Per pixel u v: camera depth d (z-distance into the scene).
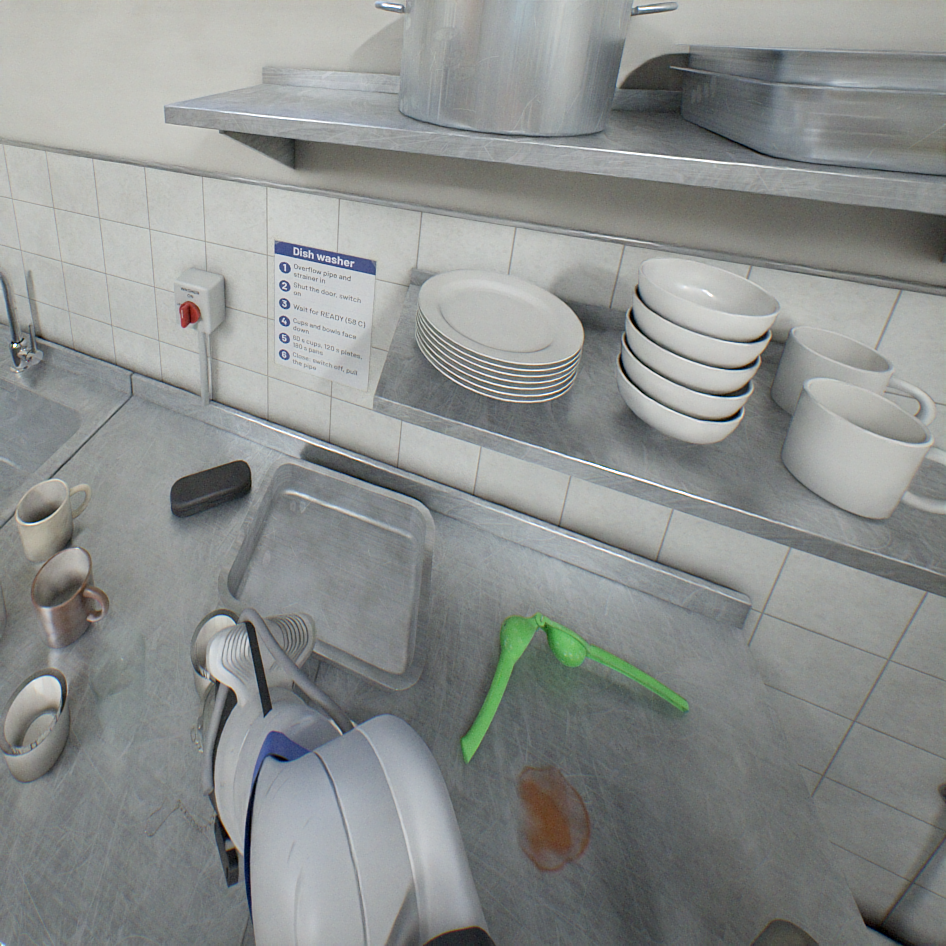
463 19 0.438
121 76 0.940
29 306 1.249
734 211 0.609
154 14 0.872
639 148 0.407
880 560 0.394
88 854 0.504
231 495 0.877
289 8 0.769
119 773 0.559
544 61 0.419
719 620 0.719
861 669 0.685
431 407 0.535
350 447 0.948
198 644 0.632
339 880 0.195
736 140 0.430
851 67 0.339
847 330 0.589
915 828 0.714
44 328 1.248
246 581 0.755
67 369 1.208
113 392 1.139
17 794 0.542
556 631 0.665
